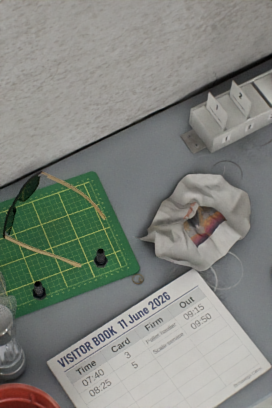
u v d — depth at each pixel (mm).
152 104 1699
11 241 1568
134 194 1623
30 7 1291
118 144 1675
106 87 1566
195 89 1742
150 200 1617
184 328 1486
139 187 1630
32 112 1505
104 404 1421
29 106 1487
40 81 1447
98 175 1641
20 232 1577
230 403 1436
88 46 1442
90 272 1541
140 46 1522
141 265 1553
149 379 1442
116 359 1458
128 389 1433
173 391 1433
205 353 1465
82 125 1624
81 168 1647
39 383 1447
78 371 1446
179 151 1670
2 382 1446
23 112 1491
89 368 1449
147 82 1626
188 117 1708
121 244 1569
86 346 1468
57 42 1390
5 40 1319
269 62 1776
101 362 1455
